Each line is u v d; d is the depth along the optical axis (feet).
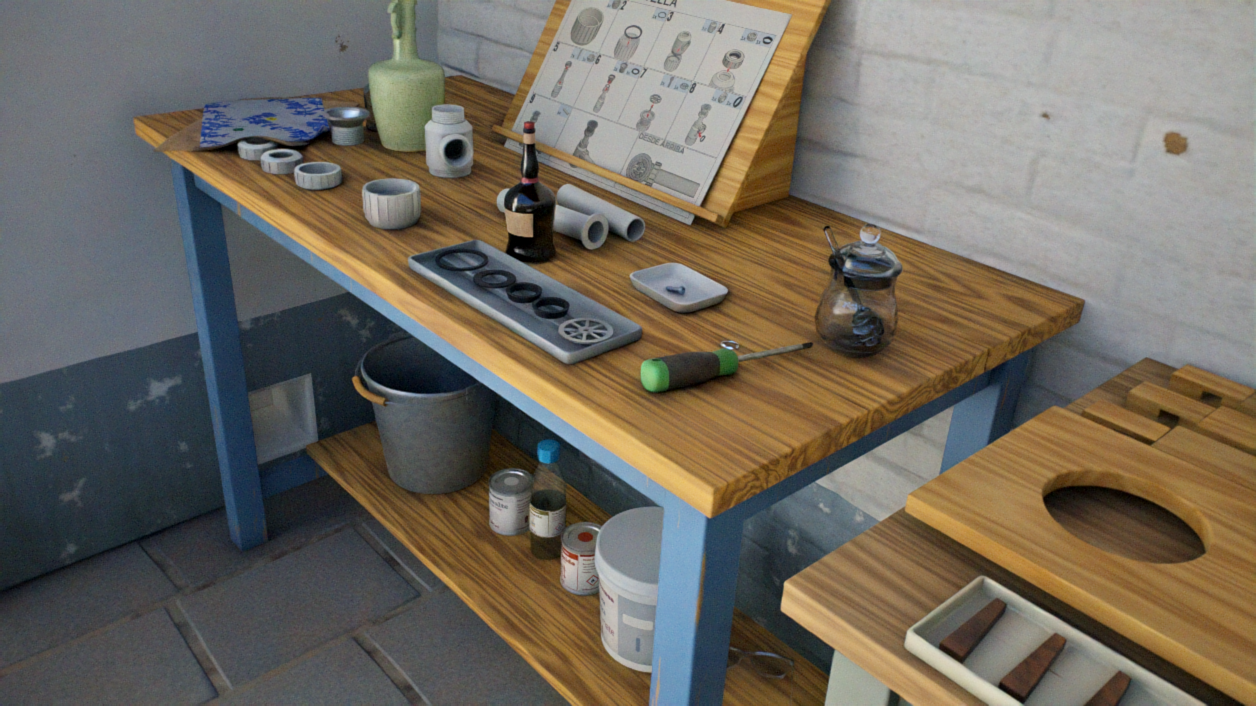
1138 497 3.109
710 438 3.029
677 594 3.250
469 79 6.784
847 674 2.766
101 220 5.978
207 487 7.092
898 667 2.465
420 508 6.421
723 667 3.443
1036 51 3.947
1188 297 3.775
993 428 4.218
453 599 6.494
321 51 6.465
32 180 5.668
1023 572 2.650
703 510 2.857
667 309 3.803
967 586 2.622
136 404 6.527
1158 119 3.702
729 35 4.714
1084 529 2.953
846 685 2.781
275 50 6.273
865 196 4.710
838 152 4.763
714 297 3.802
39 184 5.698
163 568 6.660
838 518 5.401
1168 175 3.726
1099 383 4.125
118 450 6.564
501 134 5.511
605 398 3.205
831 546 5.494
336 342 7.347
